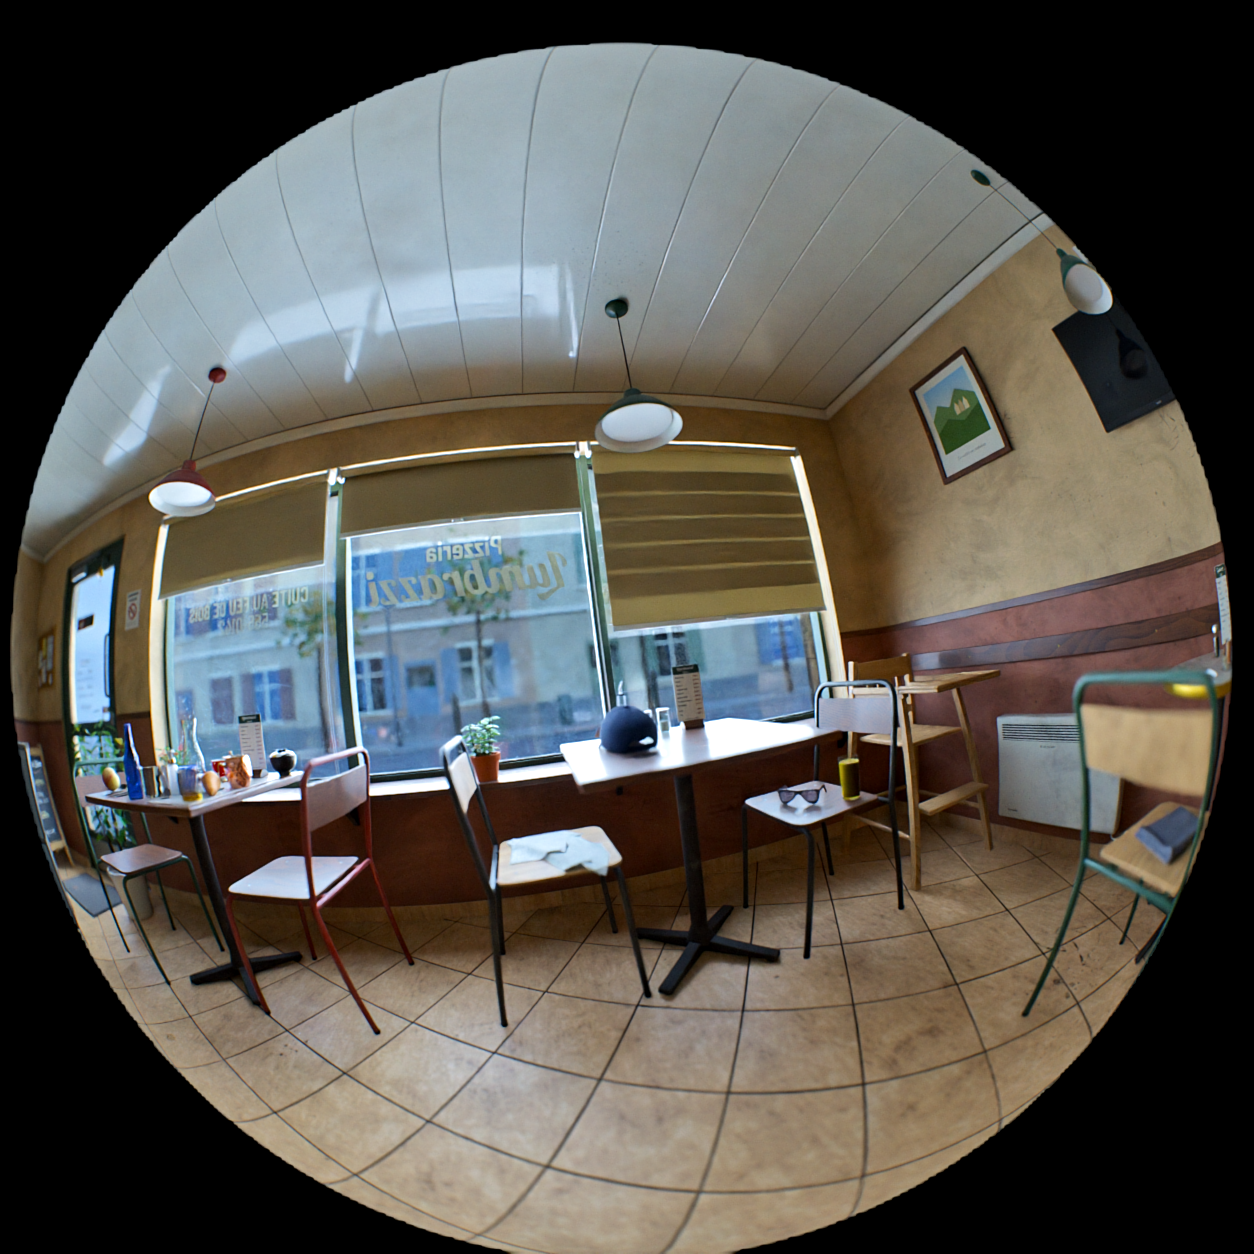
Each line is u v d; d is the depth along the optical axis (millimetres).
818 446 2207
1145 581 692
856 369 1810
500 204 842
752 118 513
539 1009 1017
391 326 1256
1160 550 596
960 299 1105
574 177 781
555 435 1924
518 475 1893
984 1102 272
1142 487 616
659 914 1544
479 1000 1055
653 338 1602
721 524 2055
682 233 1044
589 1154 479
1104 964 381
